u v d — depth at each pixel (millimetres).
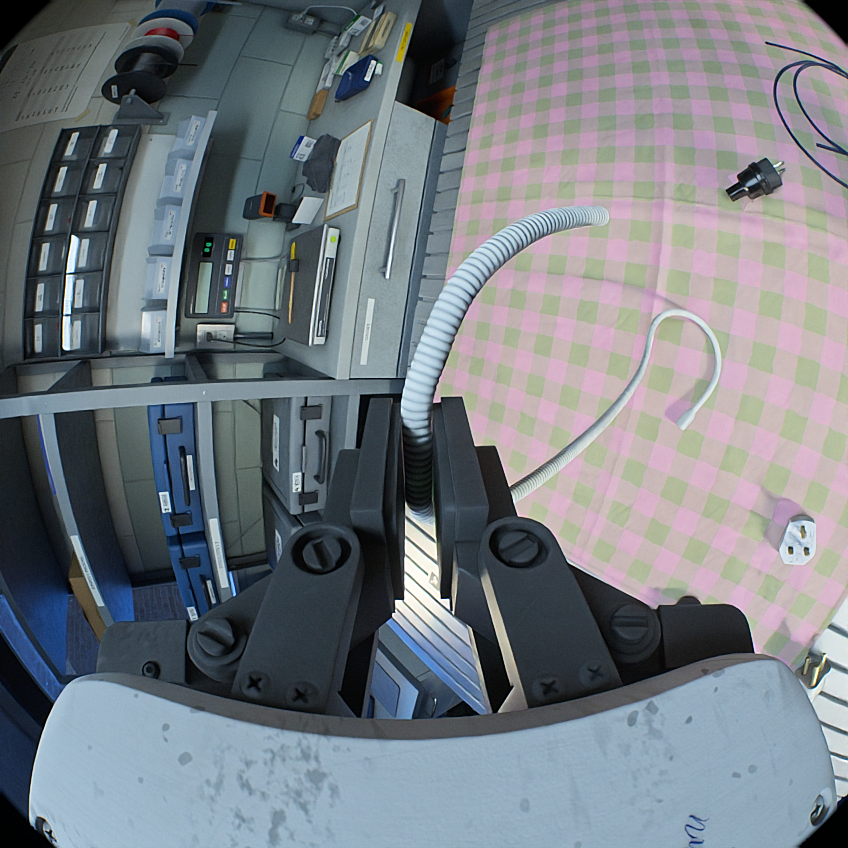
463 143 582
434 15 678
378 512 56
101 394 479
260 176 886
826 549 208
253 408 1115
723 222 284
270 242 992
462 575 56
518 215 517
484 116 531
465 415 80
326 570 51
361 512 56
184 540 753
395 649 1065
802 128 143
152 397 550
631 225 383
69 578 524
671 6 179
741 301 291
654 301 377
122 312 754
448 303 77
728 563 314
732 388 314
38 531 617
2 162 258
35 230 435
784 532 256
